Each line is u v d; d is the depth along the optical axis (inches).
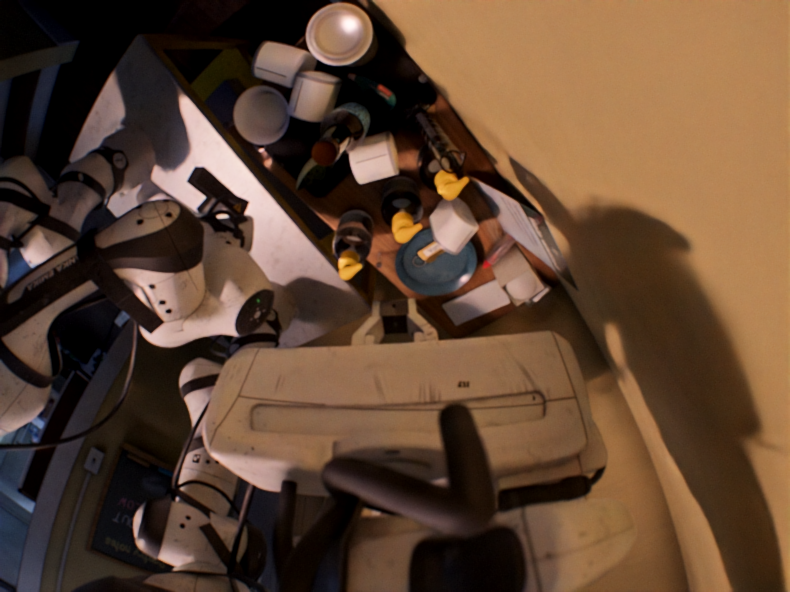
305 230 29.08
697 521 4.28
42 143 37.33
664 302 3.42
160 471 42.98
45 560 14.00
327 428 5.09
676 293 2.87
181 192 24.56
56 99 32.13
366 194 20.23
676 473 6.24
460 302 26.38
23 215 9.62
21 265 59.89
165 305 10.39
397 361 6.03
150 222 8.84
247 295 12.74
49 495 22.15
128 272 8.58
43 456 28.40
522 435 4.55
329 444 4.72
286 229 27.86
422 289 24.99
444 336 32.08
